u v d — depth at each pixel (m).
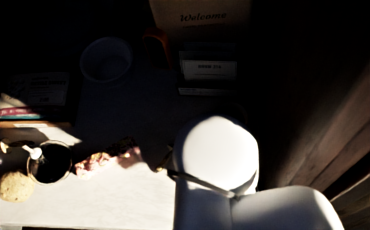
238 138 0.283
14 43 0.808
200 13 0.632
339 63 0.183
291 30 0.324
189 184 0.282
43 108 0.698
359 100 0.172
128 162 0.674
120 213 0.632
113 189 0.654
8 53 0.786
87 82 0.767
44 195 0.665
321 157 0.256
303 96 0.272
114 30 0.773
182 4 0.610
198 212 0.273
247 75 0.727
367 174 0.333
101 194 0.652
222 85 0.673
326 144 0.231
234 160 0.277
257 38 0.716
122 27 0.779
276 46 0.427
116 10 0.762
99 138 0.704
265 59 0.557
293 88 0.314
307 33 0.258
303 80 0.272
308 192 0.271
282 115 0.379
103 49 0.748
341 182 0.409
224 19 0.648
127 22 0.766
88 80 0.704
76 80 0.738
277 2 0.418
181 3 0.608
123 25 0.769
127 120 0.714
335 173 0.293
